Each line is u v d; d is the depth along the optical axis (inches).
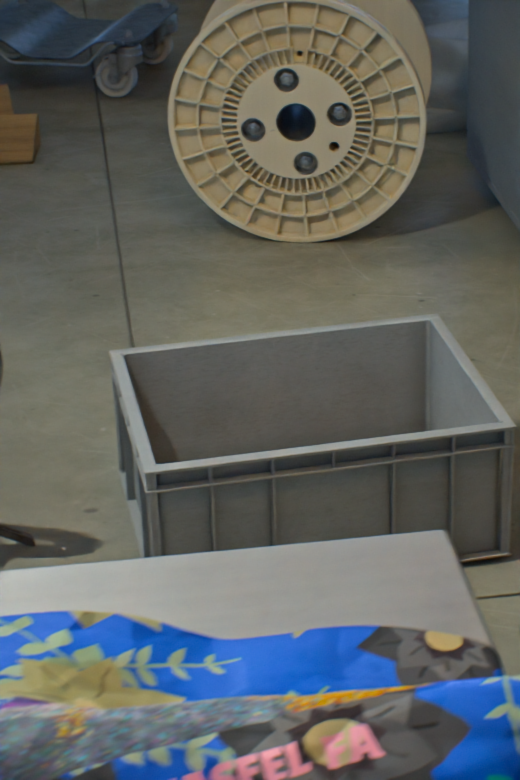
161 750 17.76
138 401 83.39
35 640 21.65
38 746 18.09
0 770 17.96
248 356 83.53
